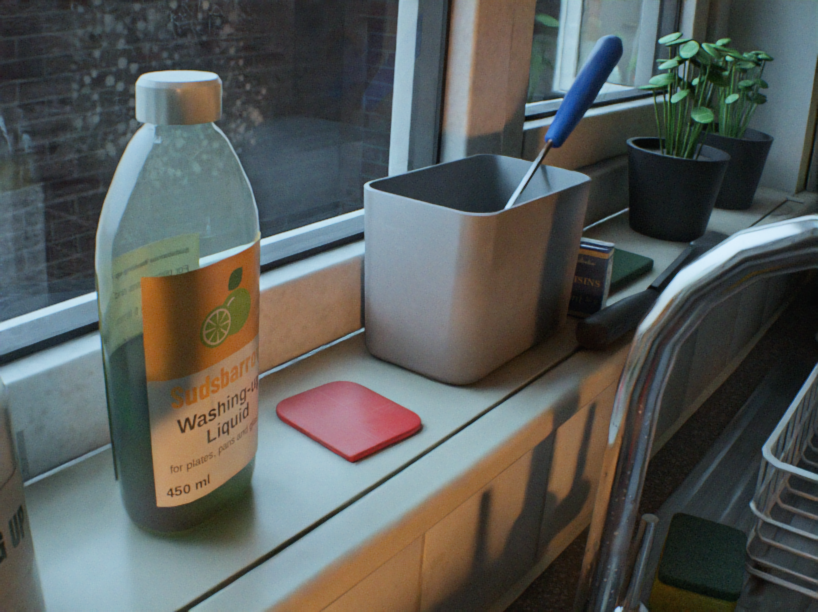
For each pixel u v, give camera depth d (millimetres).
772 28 1060
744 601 627
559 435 610
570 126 628
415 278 527
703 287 364
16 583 288
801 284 1288
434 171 594
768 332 1112
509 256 525
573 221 585
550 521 647
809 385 711
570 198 570
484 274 509
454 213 496
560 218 567
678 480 776
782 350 1061
